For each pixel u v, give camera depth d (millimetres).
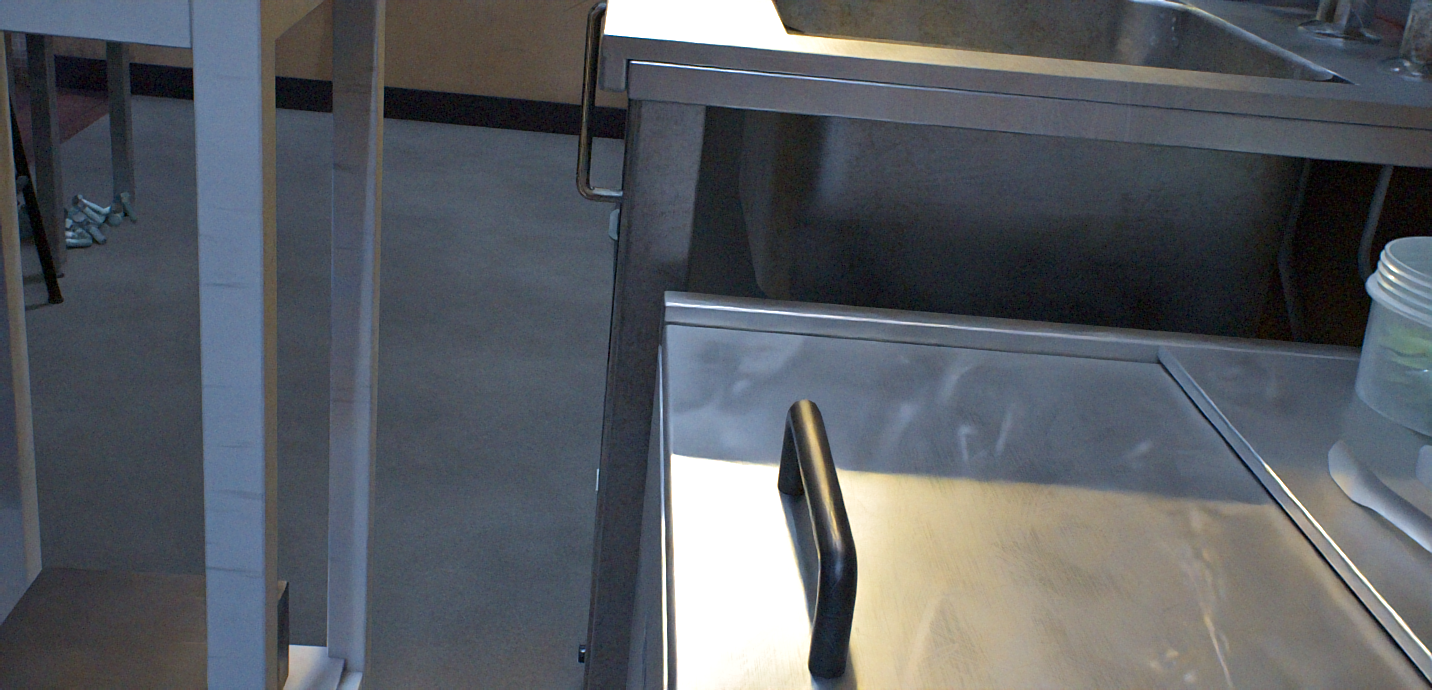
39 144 2728
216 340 864
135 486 2118
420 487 2196
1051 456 628
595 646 859
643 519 755
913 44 1067
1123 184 817
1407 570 544
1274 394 694
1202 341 753
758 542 534
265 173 838
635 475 820
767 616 489
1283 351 751
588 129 1410
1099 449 640
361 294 1275
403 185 3613
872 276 833
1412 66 829
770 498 567
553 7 4116
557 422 2451
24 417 1324
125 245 3029
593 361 2707
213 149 823
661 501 588
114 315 2686
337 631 1395
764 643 474
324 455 2261
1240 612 522
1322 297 1144
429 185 3635
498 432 2394
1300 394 698
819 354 711
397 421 2395
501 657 1814
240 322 860
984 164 810
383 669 1768
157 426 2297
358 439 1324
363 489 1343
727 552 525
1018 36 1068
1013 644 488
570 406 2514
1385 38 974
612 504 826
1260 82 778
